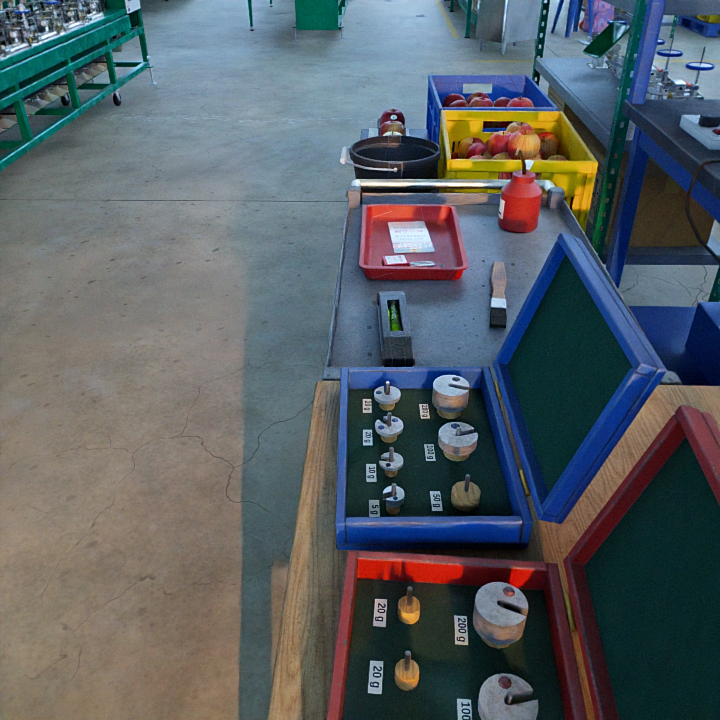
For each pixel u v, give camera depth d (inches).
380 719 19.13
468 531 24.02
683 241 96.81
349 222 55.78
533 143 70.22
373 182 60.68
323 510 26.22
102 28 198.80
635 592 18.78
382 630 21.47
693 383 78.49
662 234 96.21
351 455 28.26
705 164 60.00
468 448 27.30
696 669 15.63
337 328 41.94
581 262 25.77
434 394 29.80
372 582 22.98
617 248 87.23
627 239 86.51
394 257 48.13
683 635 16.39
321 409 31.43
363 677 20.17
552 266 28.59
